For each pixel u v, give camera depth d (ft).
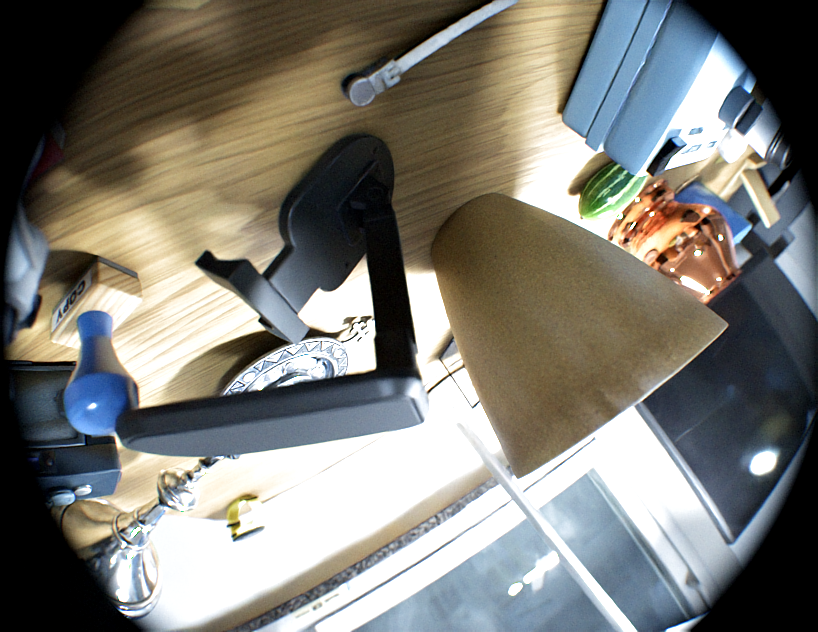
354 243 0.578
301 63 0.416
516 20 0.509
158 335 0.623
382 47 0.450
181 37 0.326
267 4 0.346
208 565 1.792
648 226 1.292
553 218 0.703
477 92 0.585
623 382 0.479
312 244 0.499
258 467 1.402
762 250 2.241
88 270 0.447
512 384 0.593
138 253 0.487
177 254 0.525
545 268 0.606
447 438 2.182
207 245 0.543
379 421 0.418
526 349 0.577
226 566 1.796
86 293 0.426
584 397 0.502
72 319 0.435
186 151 0.422
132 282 0.480
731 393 1.751
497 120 0.658
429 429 2.209
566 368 0.528
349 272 0.621
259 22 0.357
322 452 1.684
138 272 0.509
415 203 0.720
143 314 0.570
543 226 0.674
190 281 0.576
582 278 0.572
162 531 1.866
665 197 1.271
